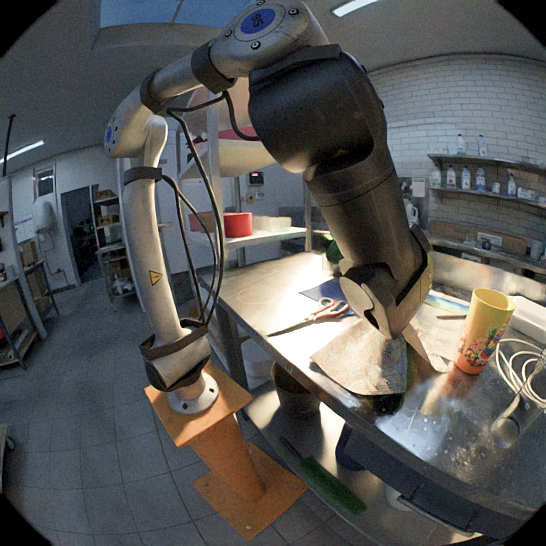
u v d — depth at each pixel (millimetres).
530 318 228
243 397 347
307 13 54
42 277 2640
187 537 324
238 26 68
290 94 81
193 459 752
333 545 312
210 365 431
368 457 243
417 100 1411
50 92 686
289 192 3103
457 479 88
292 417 839
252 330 423
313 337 379
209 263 2603
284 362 338
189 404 306
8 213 918
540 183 673
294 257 926
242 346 1305
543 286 251
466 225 1469
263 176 2715
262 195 2825
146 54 1011
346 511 389
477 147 1126
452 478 93
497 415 132
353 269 179
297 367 308
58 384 972
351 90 70
